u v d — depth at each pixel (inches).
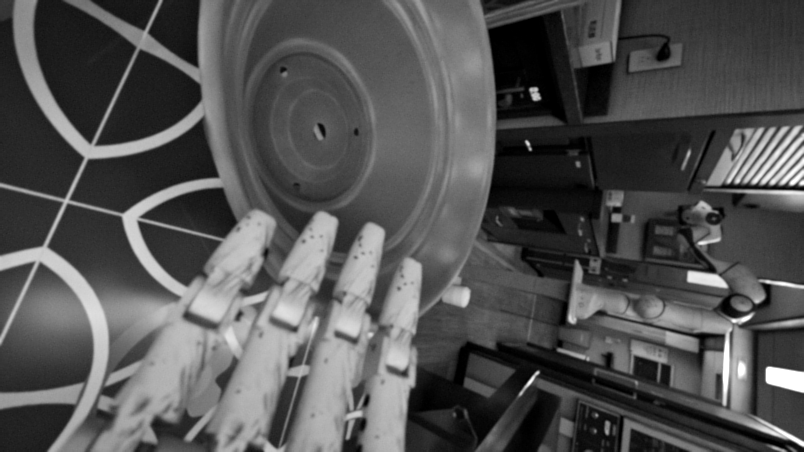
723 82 31.60
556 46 28.03
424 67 13.67
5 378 6.99
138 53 8.33
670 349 228.84
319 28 11.55
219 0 4.94
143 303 8.88
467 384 99.10
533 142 58.36
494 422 29.36
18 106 6.82
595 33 30.09
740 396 130.46
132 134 8.37
